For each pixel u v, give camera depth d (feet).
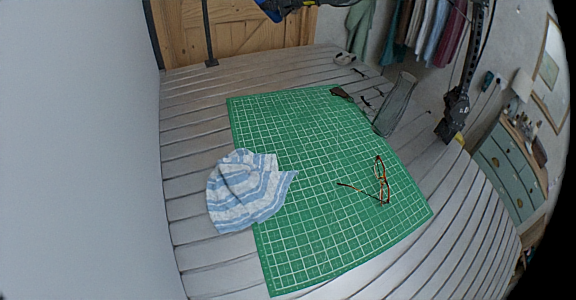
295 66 2.827
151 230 0.845
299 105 2.127
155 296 0.495
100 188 0.546
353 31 4.643
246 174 1.180
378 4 4.568
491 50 2.270
